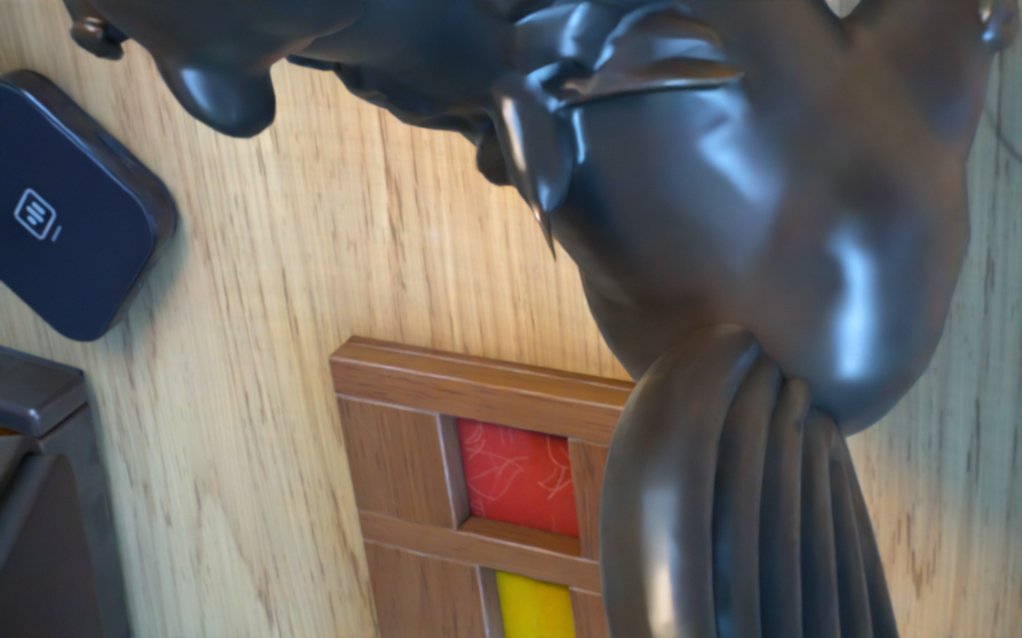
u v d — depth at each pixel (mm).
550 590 613
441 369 580
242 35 310
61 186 617
